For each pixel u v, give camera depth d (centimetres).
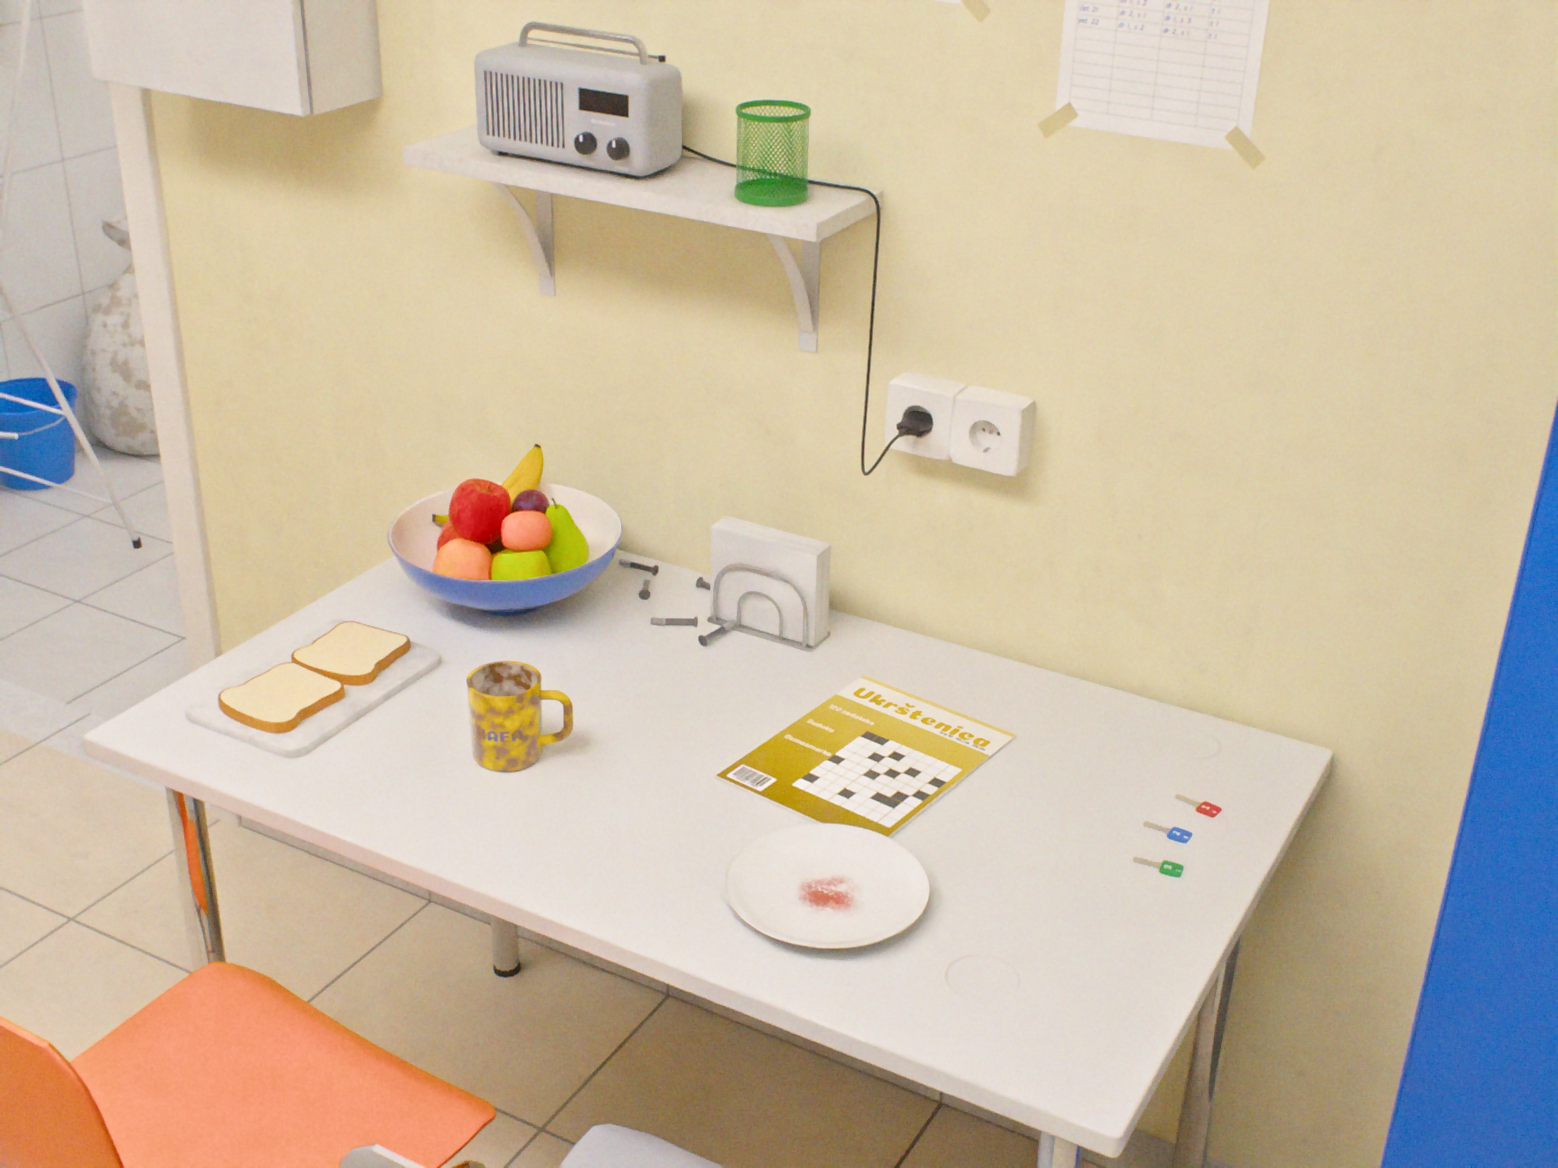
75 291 454.2
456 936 289.9
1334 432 194.8
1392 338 188.0
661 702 213.0
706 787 197.7
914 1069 161.4
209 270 267.1
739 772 199.7
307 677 211.1
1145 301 199.4
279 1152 186.7
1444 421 188.7
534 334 242.4
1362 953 218.0
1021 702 215.2
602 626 228.8
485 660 220.5
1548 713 141.9
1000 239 204.8
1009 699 215.8
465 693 213.6
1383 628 200.7
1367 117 180.7
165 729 205.0
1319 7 178.9
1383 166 181.8
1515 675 142.0
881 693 215.4
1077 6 190.3
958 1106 258.2
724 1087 261.6
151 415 442.4
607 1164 185.2
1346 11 177.9
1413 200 181.7
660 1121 255.3
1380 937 215.9
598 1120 255.1
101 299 442.5
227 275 265.7
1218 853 189.5
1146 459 206.6
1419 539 194.9
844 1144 252.4
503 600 220.2
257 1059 198.1
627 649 223.8
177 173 262.6
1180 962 173.7
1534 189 175.9
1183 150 190.9
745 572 225.5
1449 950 154.1
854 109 207.2
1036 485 214.7
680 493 240.9
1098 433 208.2
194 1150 187.0
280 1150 186.9
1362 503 196.4
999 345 210.0
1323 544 200.3
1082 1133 154.8
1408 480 192.9
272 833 310.8
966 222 206.0
